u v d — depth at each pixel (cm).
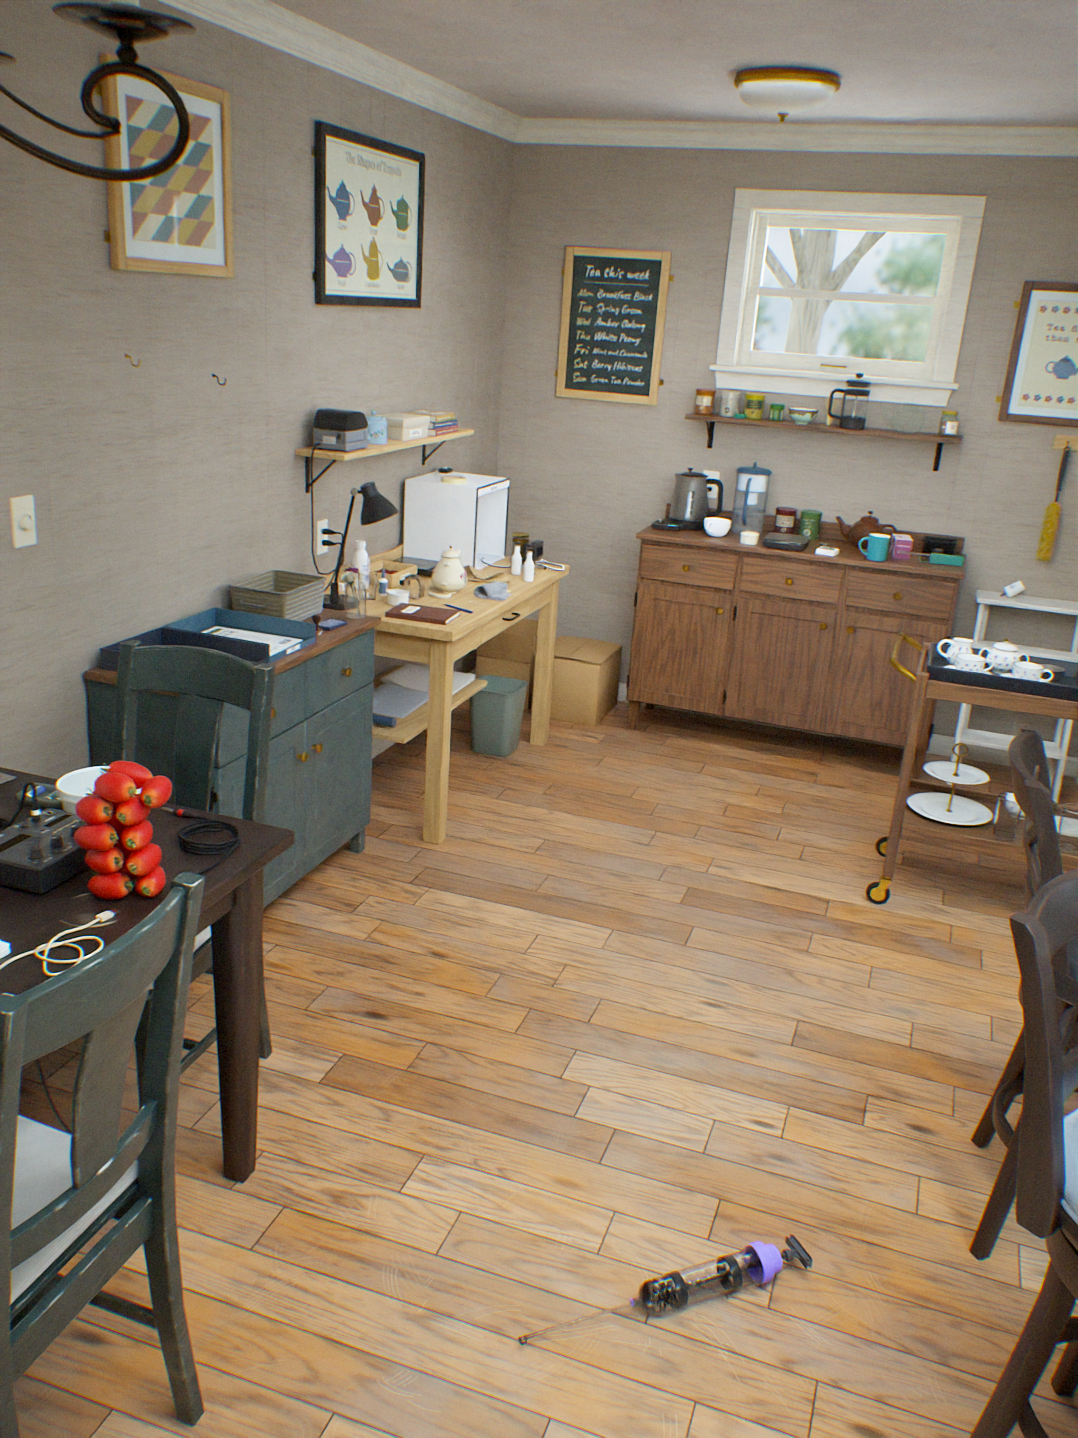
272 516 384.6
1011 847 371.2
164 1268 191.6
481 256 505.9
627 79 406.4
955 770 393.0
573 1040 308.6
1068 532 491.0
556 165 515.6
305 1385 208.4
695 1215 252.6
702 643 510.3
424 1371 212.4
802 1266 241.4
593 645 553.3
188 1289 226.2
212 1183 252.4
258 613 359.6
